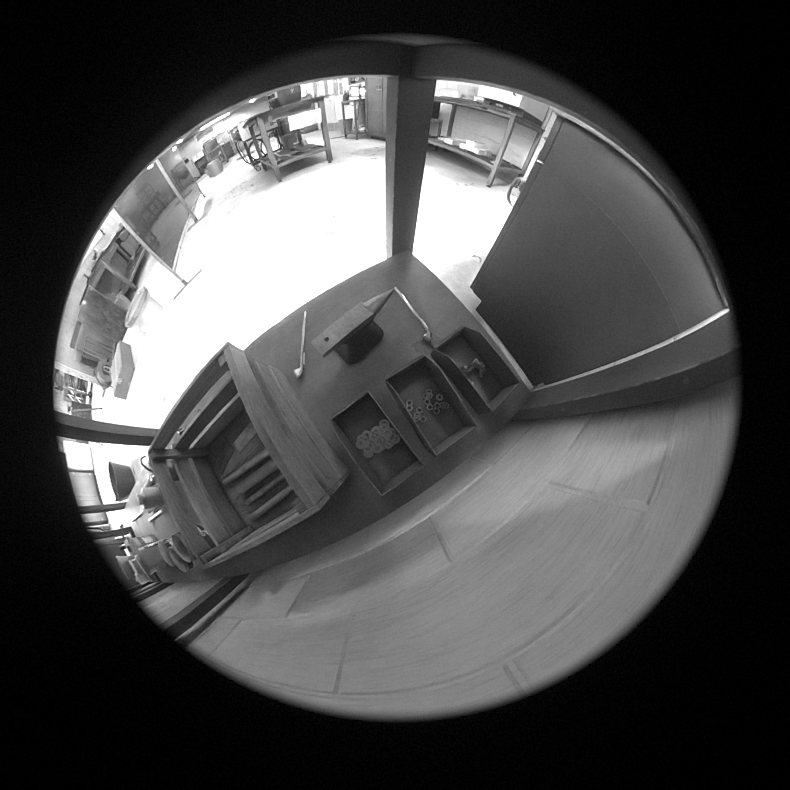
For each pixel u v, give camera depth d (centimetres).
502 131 72.3
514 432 52.5
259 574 40.6
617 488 11.8
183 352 69.2
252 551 34.0
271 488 38.3
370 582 25.3
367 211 92.8
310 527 38.2
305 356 48.1
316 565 39.6
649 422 12.6
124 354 55.5
